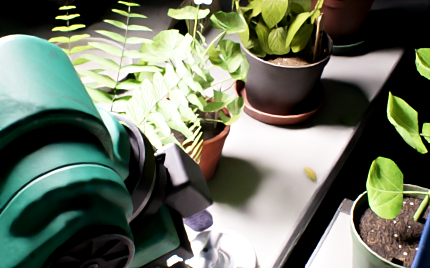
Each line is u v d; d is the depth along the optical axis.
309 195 1.058
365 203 0.924
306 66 1.103
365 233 0.881
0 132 0.357
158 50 0.923
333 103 1.220
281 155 1.117
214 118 1.054
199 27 1.333
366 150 1.974
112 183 0.351
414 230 0.892
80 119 0.369
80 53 1.276
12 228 0.341
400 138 2.292
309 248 1.938
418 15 1.441
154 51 0.919
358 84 1.263
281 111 1.166
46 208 0.337
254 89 1.159
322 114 1.196
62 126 0.367
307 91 1.151
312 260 0.968
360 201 0.916
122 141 0.423
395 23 1.415
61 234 0.330
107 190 0.350
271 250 0.977
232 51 0.948
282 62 1.125
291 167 1.099
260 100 1.164
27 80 0.372
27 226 0.338
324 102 1.220
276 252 0.975
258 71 1.127
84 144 0.361
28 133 0.360
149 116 0.789
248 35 1.106
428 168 2.197
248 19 1.133
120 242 0.344
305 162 1.109
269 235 0.997
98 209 0.344
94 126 0.376
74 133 0.365
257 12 1.124
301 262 1.902
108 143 0.389
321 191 1.081
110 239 0.341
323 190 1.092
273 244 0.985
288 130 1.162
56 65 0.389
